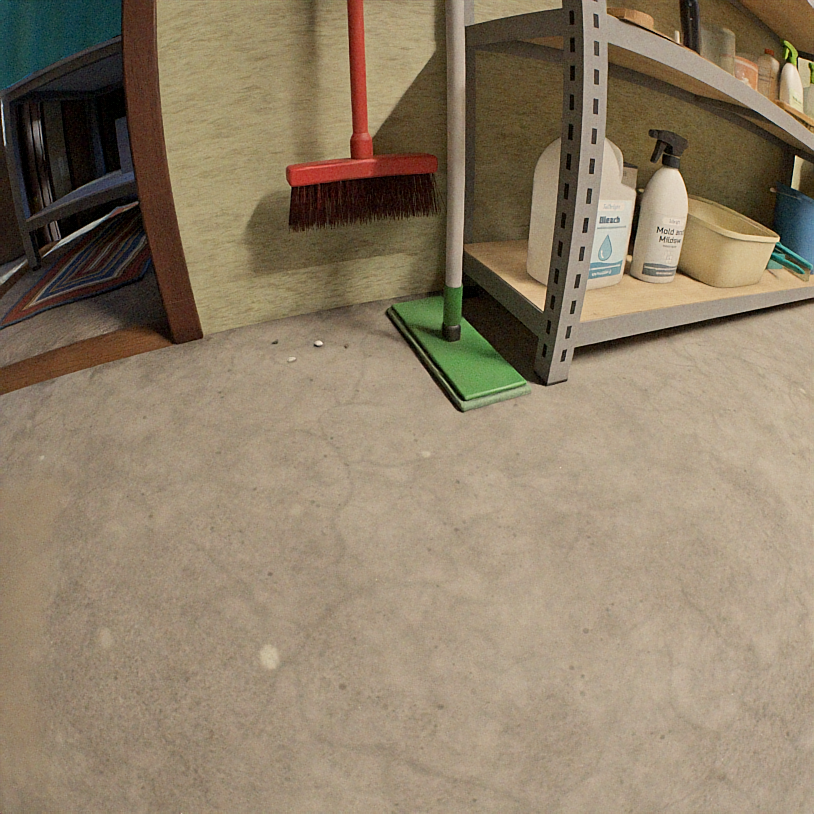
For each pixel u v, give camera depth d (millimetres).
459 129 490
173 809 186
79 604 338
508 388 593
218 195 634
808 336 764
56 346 783
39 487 463
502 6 547
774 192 927
